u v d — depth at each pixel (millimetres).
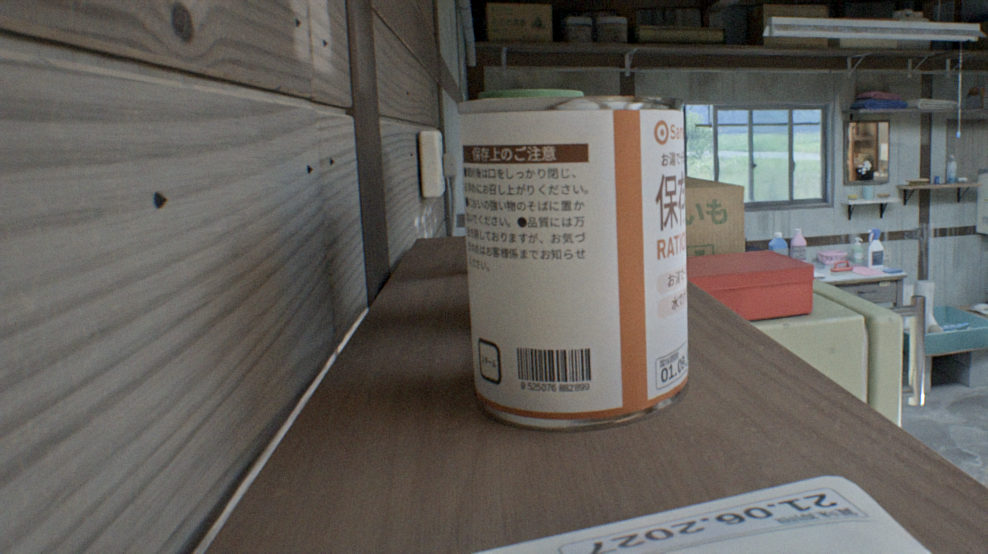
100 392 149
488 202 236
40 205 133
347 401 267
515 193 230
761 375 289
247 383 237
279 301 278
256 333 249
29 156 130
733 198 1068
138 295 168
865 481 199
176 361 186
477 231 242
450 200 1550
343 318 395
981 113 4734
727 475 204
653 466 211
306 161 332
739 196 1070
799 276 926
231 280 228
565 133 225
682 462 213
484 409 252
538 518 183
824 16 4020
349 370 304
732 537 135
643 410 246
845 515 149
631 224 236
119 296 159
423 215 911
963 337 4192
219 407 212
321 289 348
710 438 230
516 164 228
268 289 265
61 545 133
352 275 427
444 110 1497
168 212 186
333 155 392
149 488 167
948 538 170
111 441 152
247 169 249
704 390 273
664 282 249
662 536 143
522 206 230
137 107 172
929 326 4353
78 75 148
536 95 548
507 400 242
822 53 4174
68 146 143
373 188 497
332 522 182
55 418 134
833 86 4401
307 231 327
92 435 145
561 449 224
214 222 217
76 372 141
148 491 167
